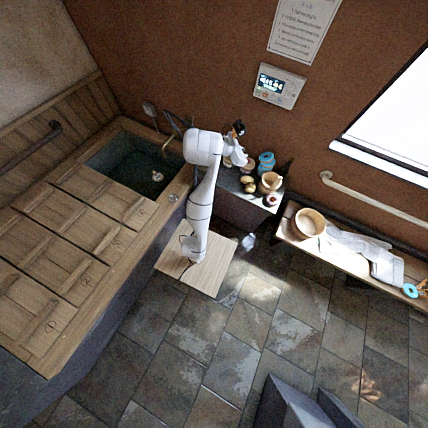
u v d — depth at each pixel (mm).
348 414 964
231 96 846
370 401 1170
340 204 1127
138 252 959
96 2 771
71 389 1075
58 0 833
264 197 1063
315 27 523
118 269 915
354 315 1386
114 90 1235
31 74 866
